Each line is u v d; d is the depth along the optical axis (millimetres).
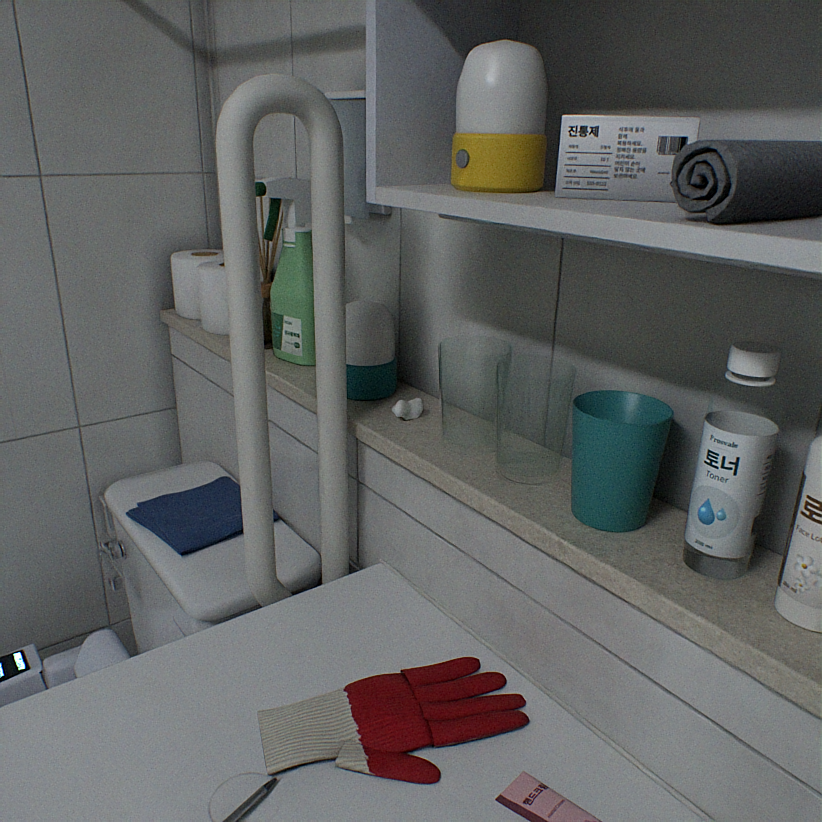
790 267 349
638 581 517
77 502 1264
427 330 855
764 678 449
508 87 540
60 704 615
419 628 717
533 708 620
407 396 866
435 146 632
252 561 754
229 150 610
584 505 583
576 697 609
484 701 615
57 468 1227
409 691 622
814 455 443
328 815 520
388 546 809
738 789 496
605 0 572
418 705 605
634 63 562
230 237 636
